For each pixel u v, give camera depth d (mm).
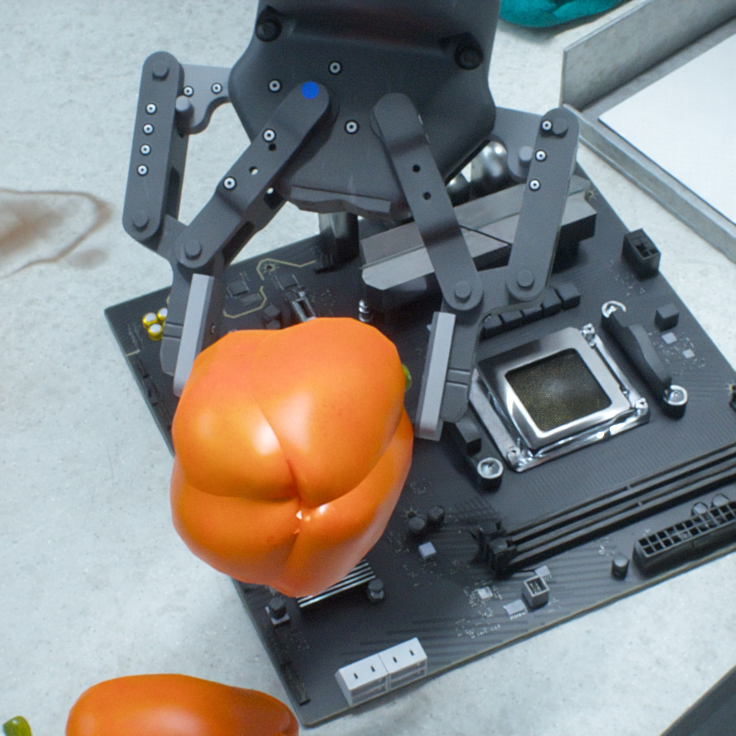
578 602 728
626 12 884
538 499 760
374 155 551
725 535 741
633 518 750
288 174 554
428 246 545
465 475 769
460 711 703
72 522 763
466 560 742
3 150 905
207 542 505
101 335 828
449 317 543
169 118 559
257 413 499
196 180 889
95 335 828
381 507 511
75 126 915
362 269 807
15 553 754
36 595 741
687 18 920
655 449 775
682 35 928
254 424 497
